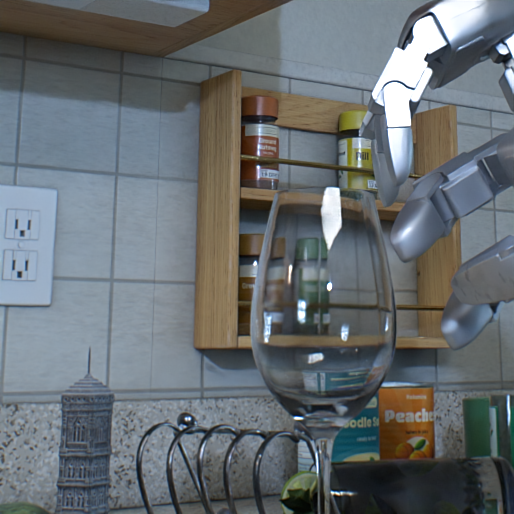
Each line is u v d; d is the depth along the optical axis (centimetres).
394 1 150.1
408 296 139.8
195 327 121.4
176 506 72.1
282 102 134.0
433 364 139.9
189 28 115.7
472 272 58.9
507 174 63.4
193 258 123.6
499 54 73.6
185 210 124.3
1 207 111.8
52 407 109.7
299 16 140.3
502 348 147.1
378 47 146.7
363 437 109.9
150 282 120.0
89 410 74.9
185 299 122.0
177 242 122.9
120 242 119.0
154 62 126.0
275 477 122.3
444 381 140.3
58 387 111.8
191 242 123.9
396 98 68.4
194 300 122.6
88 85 120.7
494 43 72.9
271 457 122.5
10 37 116.7
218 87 125.2
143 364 117.6
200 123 127.2
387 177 72.7
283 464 123.2
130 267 119.0
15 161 114.2
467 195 63.5
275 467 122.5
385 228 140.0
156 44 121.4
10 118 114.8
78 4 99.8
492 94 157.1
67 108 118.7
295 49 138.8
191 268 123.2
